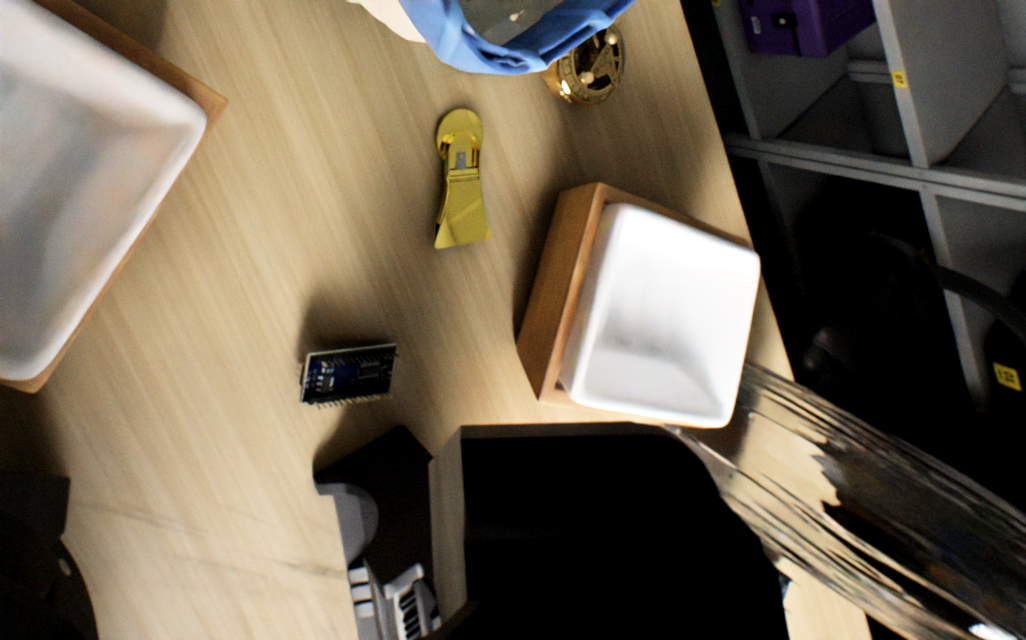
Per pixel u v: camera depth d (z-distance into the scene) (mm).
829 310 1218
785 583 406
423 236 294
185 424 240
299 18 267
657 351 334
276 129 261
